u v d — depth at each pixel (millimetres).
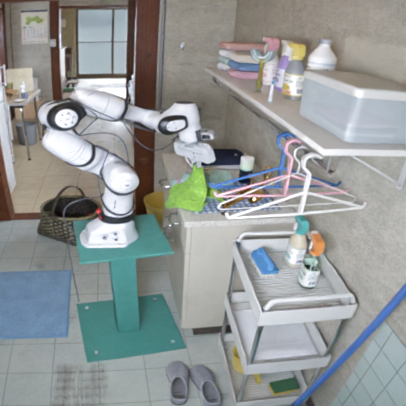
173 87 2548
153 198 2930
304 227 1370
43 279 2277
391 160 1048
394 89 856
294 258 1429
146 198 2865
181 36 2366
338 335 1268
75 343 1851
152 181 2901
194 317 1882
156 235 1689
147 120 1553
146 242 1636
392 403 1008
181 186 1760
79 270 2398
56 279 2288
